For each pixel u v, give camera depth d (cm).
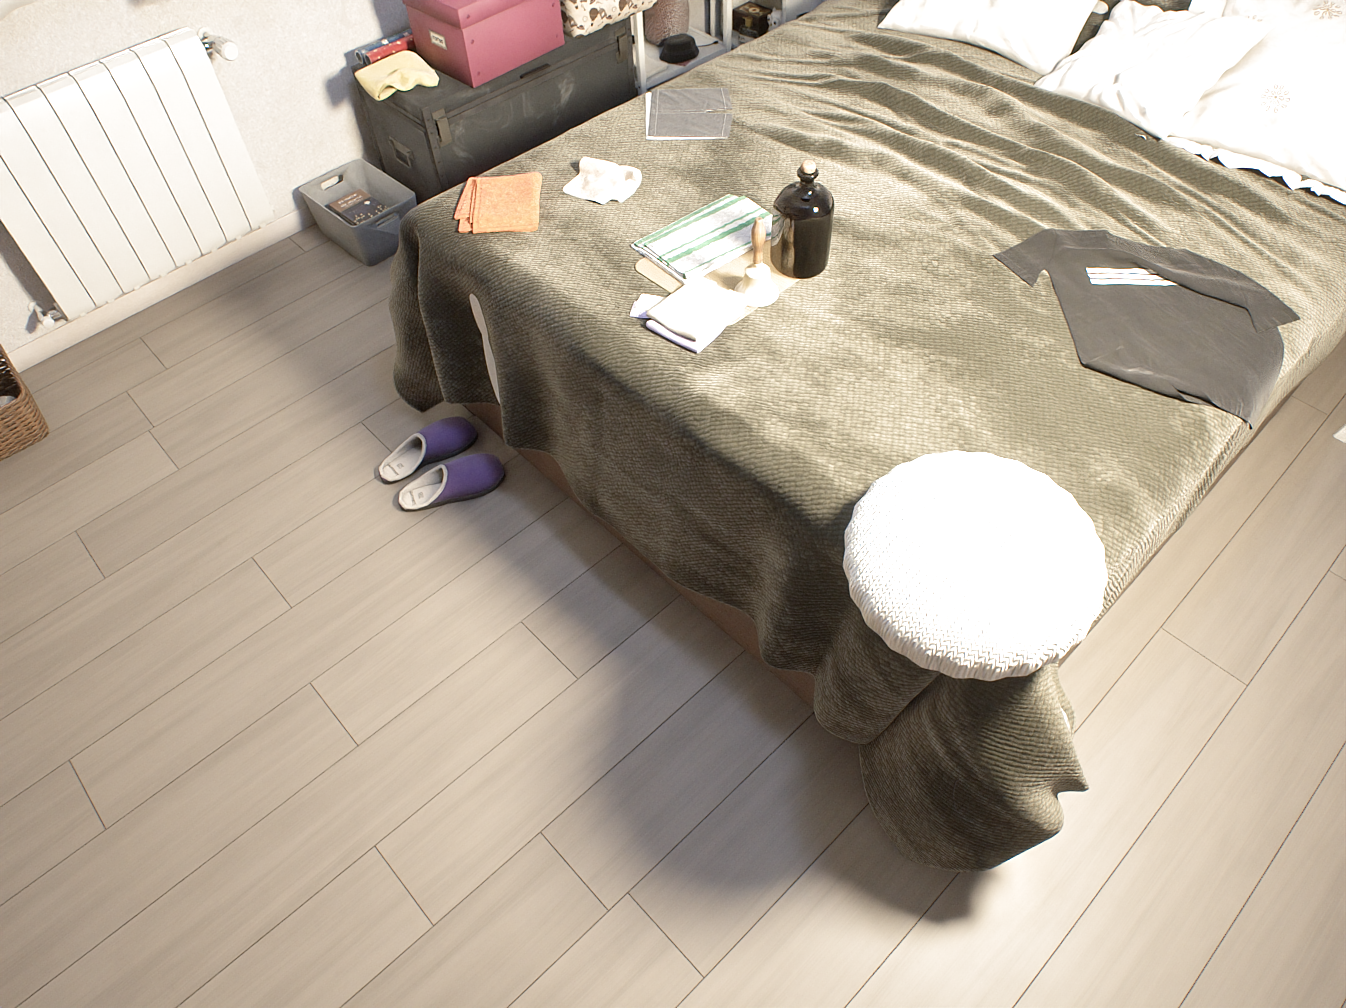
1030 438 144.4
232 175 253.8
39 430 235.1
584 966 153.4
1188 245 174.0
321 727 182.7
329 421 236.5
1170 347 156.1
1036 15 214.1
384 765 177.2
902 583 119.7
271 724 183.5
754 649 185.7
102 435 236.7
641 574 203.1
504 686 187.1
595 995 150.5
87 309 247.2
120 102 223.4
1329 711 176.3
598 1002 149.9
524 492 219.1
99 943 157.9
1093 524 133.2
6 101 213.5
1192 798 167.0
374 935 157.6
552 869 163.8
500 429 226.3
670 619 195.6
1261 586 194.9
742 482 147.6
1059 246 173.4
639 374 157.9
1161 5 214.0
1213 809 165.5
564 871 163.5
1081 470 139.5
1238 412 149.2
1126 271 169.0
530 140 277.0
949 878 160.1
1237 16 187.6
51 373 252.9
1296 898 155.1
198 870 165.5
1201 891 156.7
